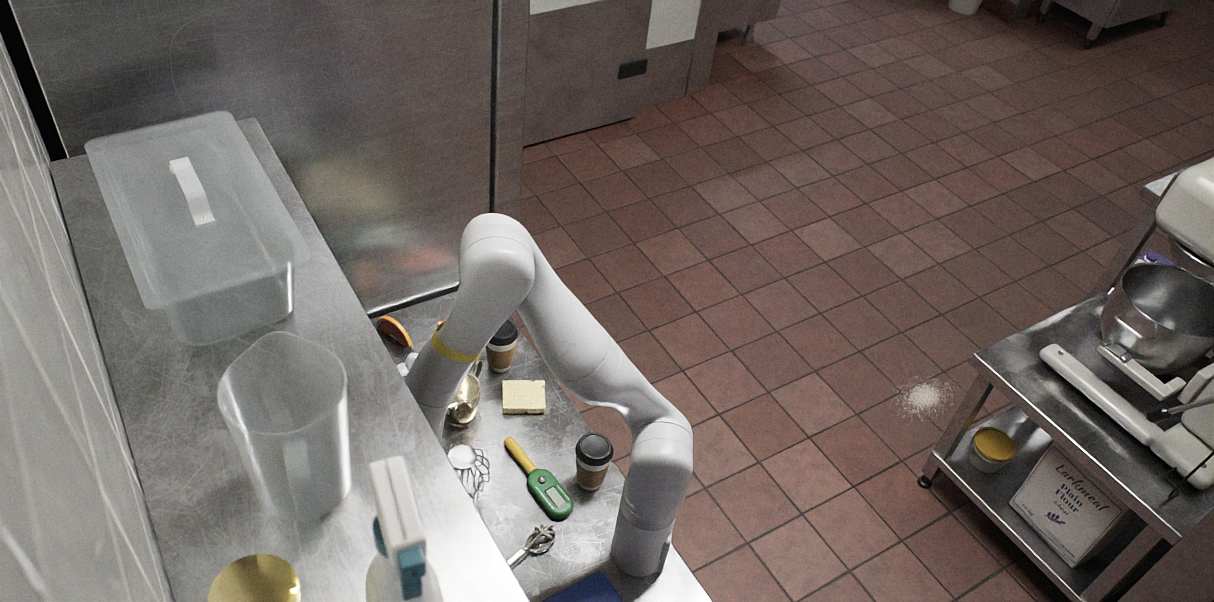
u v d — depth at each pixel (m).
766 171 3.876
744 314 3.235
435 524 0.884
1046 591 2.534
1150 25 5.220
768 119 4.171
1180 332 2.093
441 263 1.897
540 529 1.522
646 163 3.850
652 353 3.063
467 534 0.879
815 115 4.228
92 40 1.260
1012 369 2.360
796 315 3.253
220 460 0.917
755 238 3.545
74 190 1.196
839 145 4.064
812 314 3.264
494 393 1.765
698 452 2.782
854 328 3.229
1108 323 2.238
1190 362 2.163
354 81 1.514
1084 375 2.295
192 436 0.935
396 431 0.960
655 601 1.480
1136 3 4.778
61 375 0.576
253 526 0.867
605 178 3.746
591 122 3.931
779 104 4.273
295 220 1.188
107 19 1.253
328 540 0.863
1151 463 2.172
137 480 0.885
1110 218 3.832
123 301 1.061
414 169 1.699
